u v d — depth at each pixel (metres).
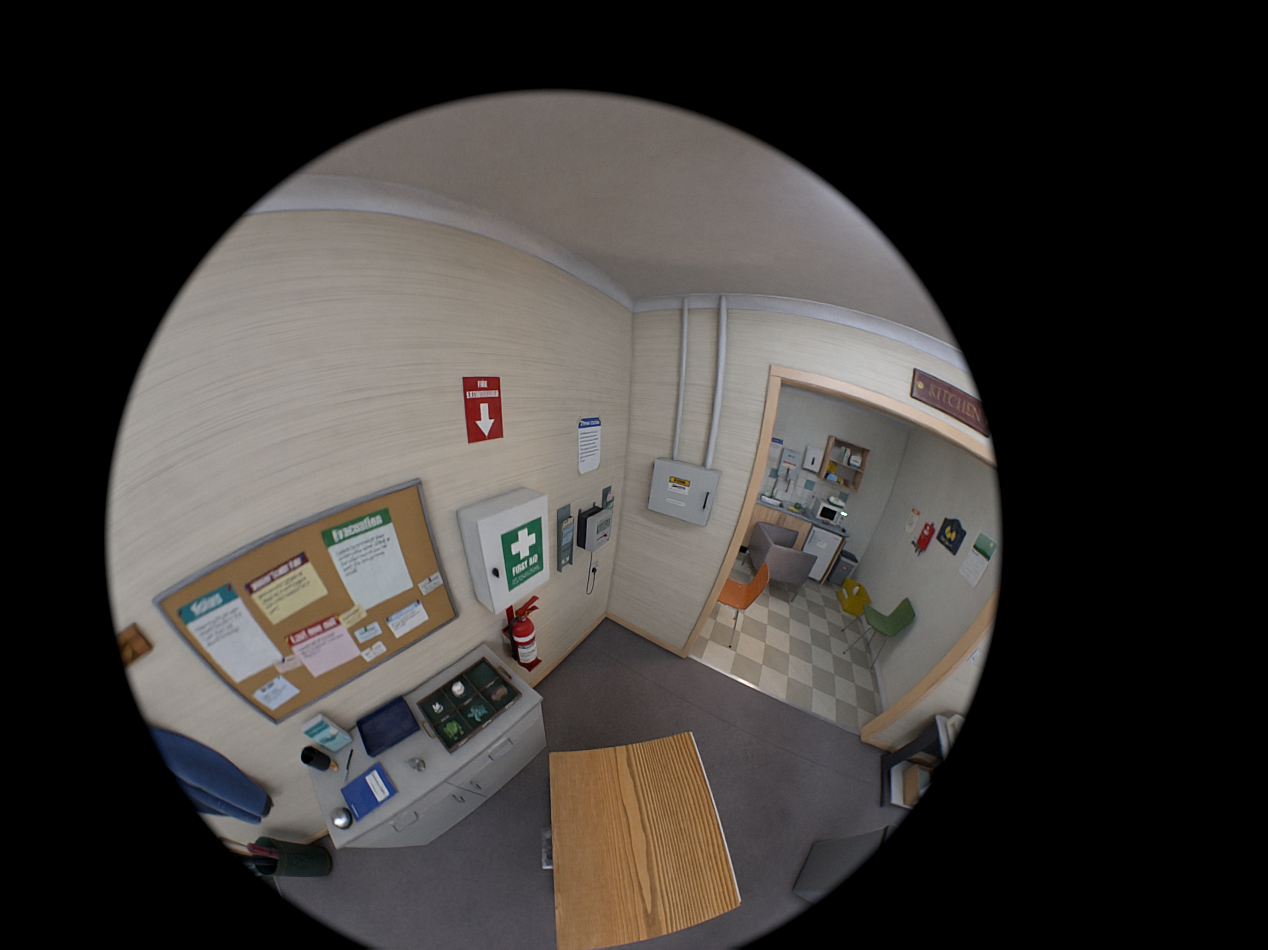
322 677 0.565
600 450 1.384
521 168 0.210
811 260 0.264
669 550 1.697
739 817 0.727
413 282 0.417
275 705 0.421
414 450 0.650
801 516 2.472
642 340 1.212
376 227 0.252
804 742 0.981
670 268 0.661
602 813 0.557
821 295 0.401
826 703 1.162
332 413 0.438
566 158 0.180
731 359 0.941
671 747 0.748
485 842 0.775
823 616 2.001
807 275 0.344
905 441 1.219
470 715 0.800
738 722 1.312
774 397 0.868
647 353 1.235
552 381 0.941
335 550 0.544
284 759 0.428
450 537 0.854
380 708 0.758
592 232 0.497
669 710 1.520
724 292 0.732
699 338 0.996
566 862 0.406
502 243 0.505
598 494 1.528
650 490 1.630
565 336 0.888
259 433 0.311
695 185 0.195
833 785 0.594
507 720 0.819
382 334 0.440
